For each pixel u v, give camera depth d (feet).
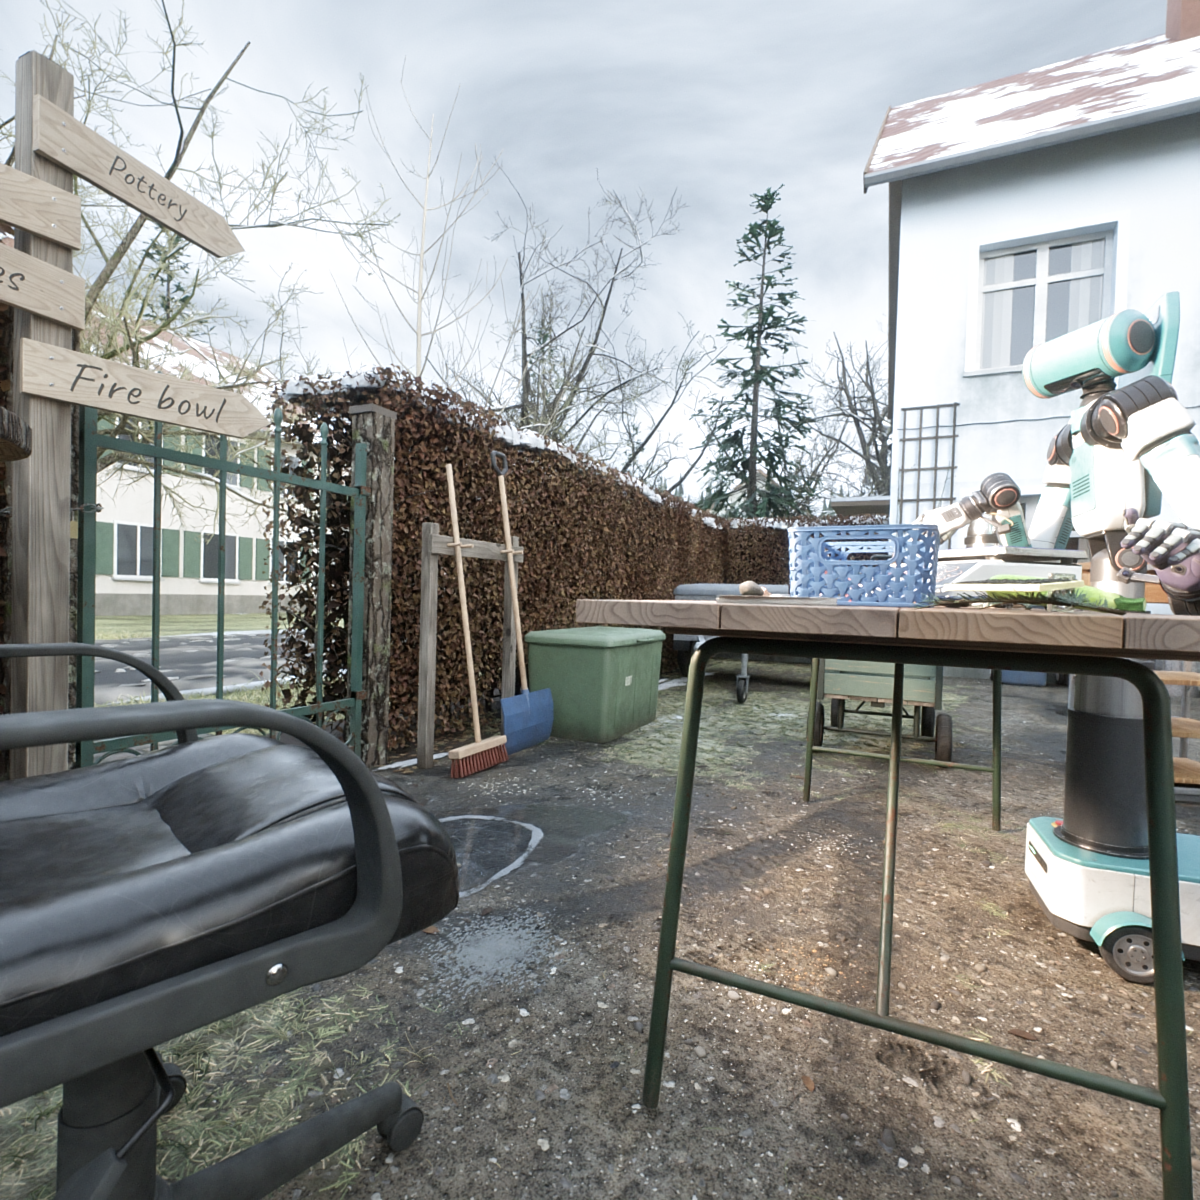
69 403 4.983
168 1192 2.217
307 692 9.919
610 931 4.762
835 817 7.408
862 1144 2.947
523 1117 3.050
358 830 1.793
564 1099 3.166
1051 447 5.485
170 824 2.225
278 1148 2.482
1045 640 1.892
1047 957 4.562
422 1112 2.921
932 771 9.517
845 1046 3.595
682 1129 3.005
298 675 10.075
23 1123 2.940
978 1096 3.253
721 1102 3.172
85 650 2.687
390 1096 2.814
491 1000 3.920
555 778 8.666
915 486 22.667
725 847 6.428
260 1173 2.406
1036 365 4.979
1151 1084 3.364
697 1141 2.941
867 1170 2.812
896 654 2.823
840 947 4.625
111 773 2.529
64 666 5.009
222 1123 2.945
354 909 1.812
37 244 4.772
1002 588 2.283
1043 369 4.931
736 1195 2.679
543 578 13.469
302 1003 3.819
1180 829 7.301
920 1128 3.045
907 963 4.441
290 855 1.778
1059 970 4.402
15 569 4.870
